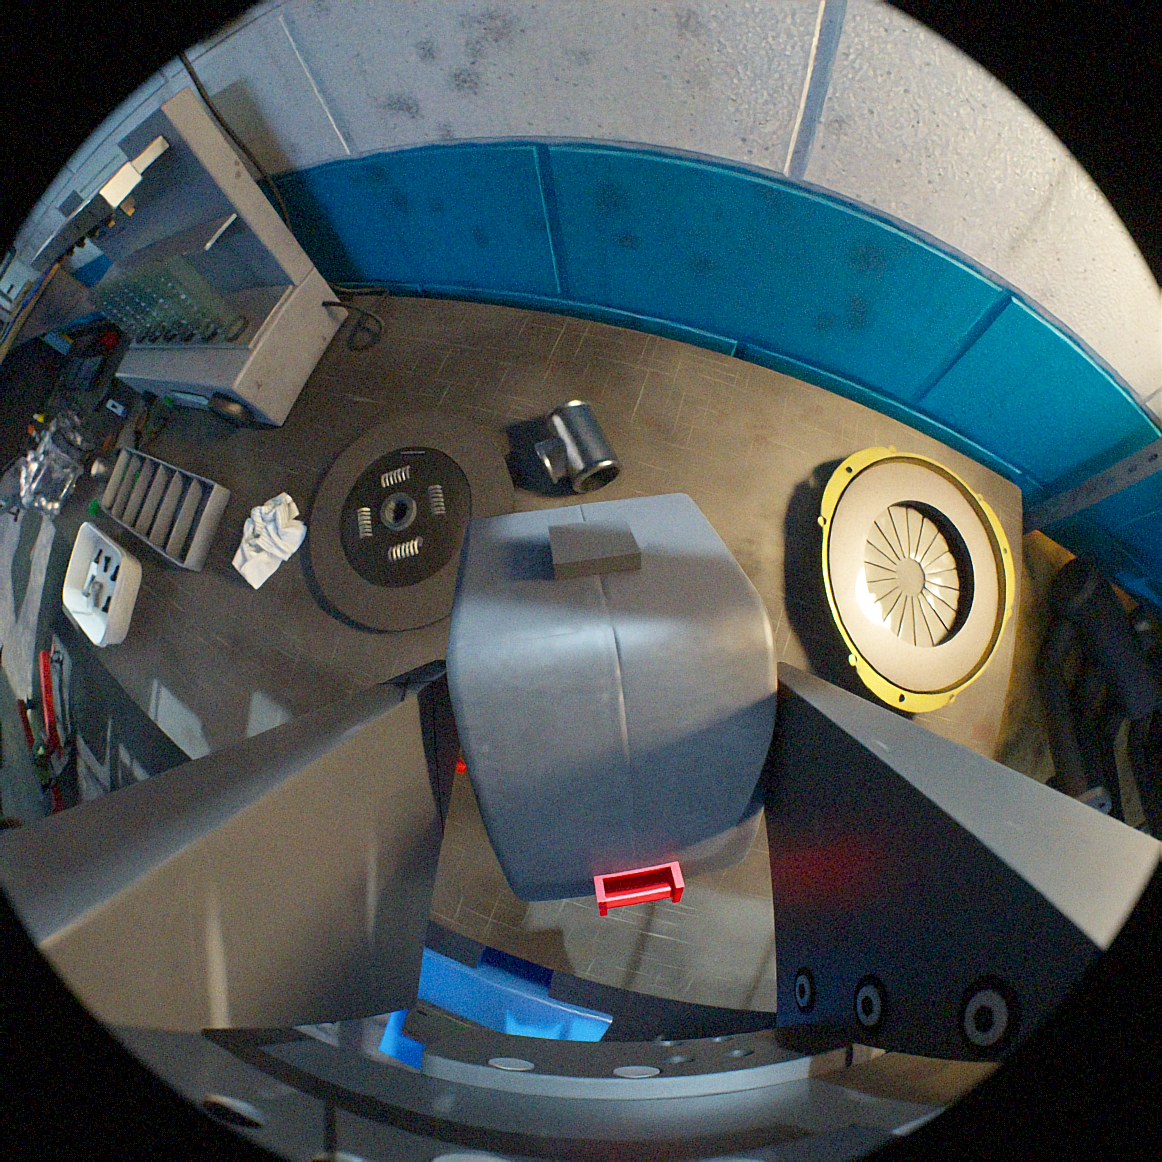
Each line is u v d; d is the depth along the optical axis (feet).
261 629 1.512
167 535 1.657
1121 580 1.367
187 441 1.781
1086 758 0.975
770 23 0.395
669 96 0.705
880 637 1.209
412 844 0.214
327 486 1.538
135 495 1.663
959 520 1.248
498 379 1.618
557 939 1.195
